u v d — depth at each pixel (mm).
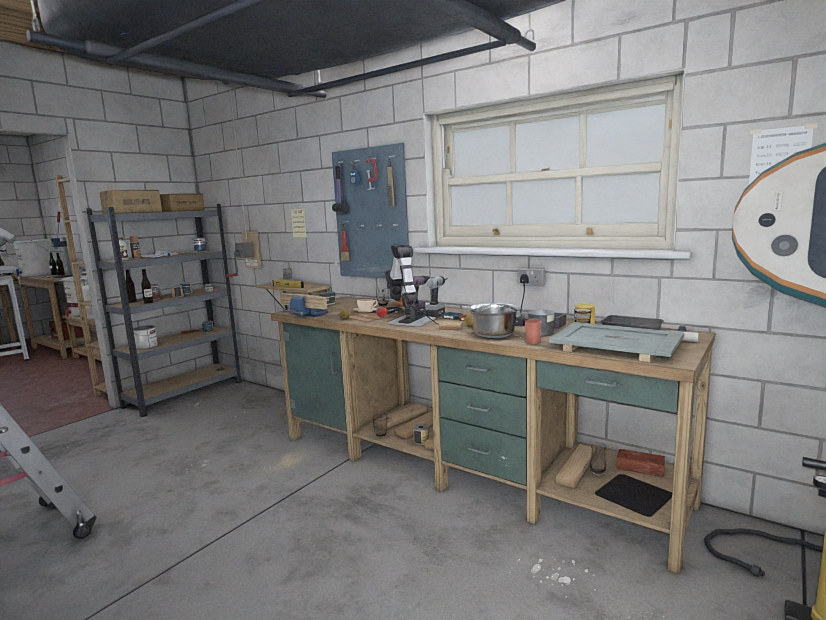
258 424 3717
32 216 6657
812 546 2178
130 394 4082
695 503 2481
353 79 1616
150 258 3964
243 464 3136
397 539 2367
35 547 2425
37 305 6784
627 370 1992
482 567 2162
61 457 3336
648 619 1859
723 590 1979
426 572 2147
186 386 4228
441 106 2973
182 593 2089
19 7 2625
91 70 3805
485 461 2531
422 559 2227
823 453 2206
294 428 3422
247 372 4646
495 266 2963
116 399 4147
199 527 2523
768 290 2211
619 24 2353
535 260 2812
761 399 2307
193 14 1159
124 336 4157
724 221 2258
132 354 3849
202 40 1346
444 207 3218
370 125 3300
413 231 3264
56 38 1224
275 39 1343
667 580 2043
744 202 2051
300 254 3927
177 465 3160
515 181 2920
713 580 2032
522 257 2854
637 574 2082
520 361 2311
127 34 1291
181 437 3557
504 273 2938
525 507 2570
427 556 2244
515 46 2654
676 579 2046
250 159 4060
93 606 2039
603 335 2236
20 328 5631
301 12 1174
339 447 3302
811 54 1987
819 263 1899
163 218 3956
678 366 1916
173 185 4380
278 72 1716
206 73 1529
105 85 3889
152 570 2231
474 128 3058
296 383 3295
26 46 3478
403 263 2813
